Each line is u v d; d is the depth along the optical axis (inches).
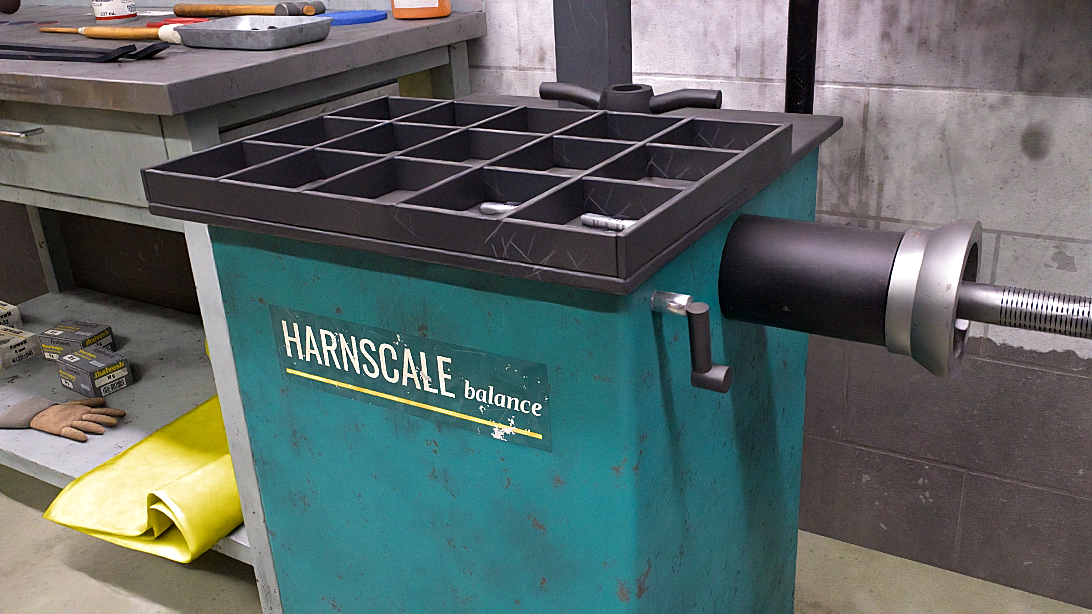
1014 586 62.99
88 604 66.50
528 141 41.46
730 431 42.34
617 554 35.45
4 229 110.65
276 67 51.72
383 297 36.90
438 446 38.30
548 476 35.82
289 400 42.12
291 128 45.46
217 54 54.27
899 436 63.37
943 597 62.66
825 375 64.52
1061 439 58.08
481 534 38.85
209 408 77.61
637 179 38.52
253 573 68.65
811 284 36.21
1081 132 51.76
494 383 35.51
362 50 57.11
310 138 46.59
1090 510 58.71
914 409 62.17
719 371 33.16
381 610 44.17
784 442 50.20
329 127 47.05
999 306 34.40
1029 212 54.49
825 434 66.10
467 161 42.95
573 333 32.85
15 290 114.23
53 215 101.60
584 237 29.32
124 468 69.84
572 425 34.34
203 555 70.87
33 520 76.15
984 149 54.51
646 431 34.29
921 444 62.78
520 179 36.07
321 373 40.33
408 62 63.45
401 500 40.65
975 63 53.19
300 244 38.21
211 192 37.40
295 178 40.33
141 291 101.21
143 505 65.21
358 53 56.86
